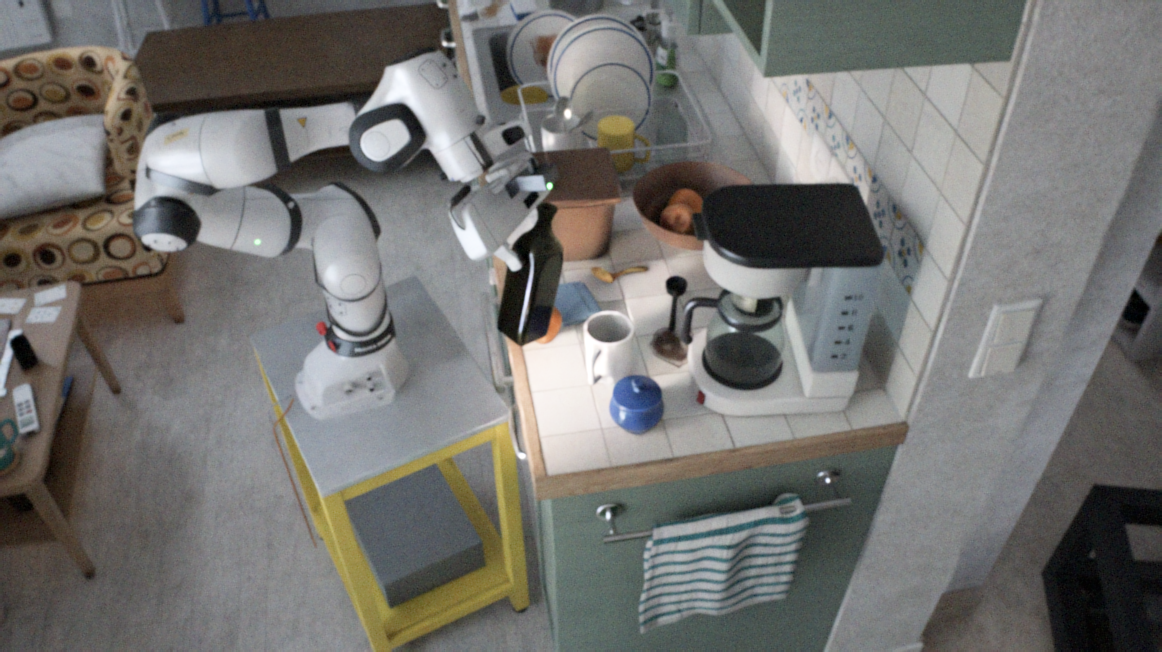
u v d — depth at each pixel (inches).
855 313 56.40
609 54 83.95
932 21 42.10
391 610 86.55
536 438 61.89
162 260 116.06
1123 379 112.55
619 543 66.28
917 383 59.69
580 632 73.99
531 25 100.62
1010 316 55.39
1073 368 67.45
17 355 92.57
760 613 76.81
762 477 63.74
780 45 41.87
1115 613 72.97
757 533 63.20
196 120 52.83
